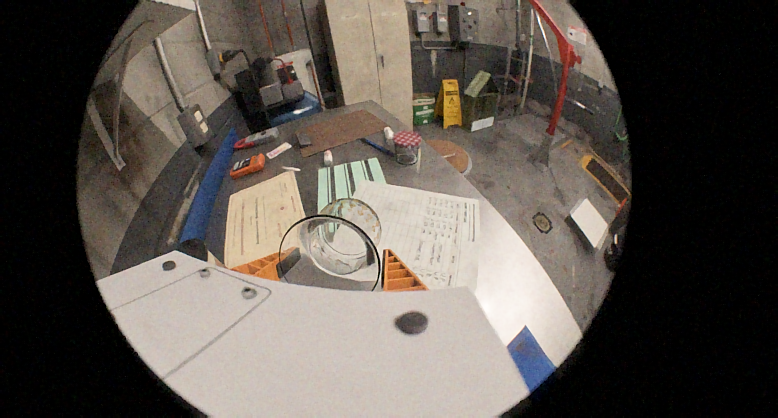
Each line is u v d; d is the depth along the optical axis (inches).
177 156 15.03
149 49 9.33
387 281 3.17
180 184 14.79
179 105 15.44
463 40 71.54
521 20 70.81
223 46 30.53
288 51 52.86
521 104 98.39
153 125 11.45
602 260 21.91
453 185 16.22
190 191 16.28
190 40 17.46
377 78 67.77
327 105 43.41
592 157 53.39
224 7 29.92
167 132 13.65
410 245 12.68
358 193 17.15
